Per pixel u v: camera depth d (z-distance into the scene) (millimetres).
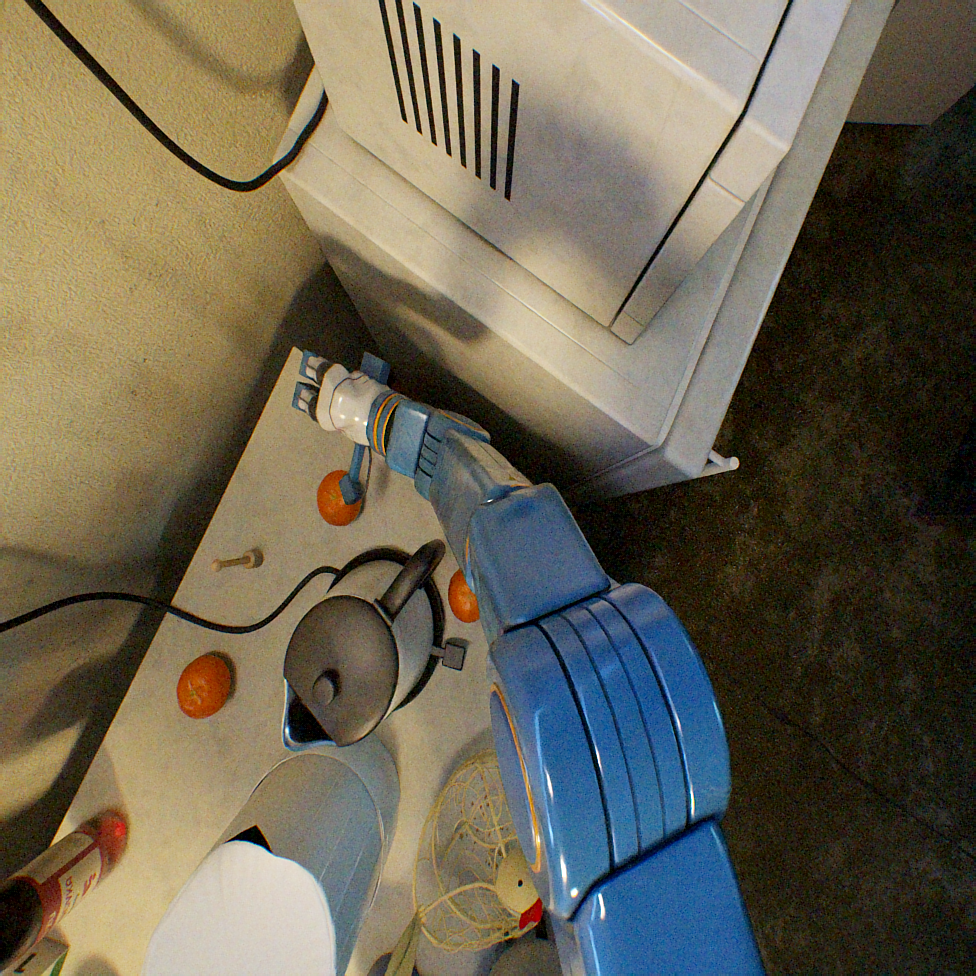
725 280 584
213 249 612
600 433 629
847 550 1549
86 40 408
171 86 486
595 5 268
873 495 1562
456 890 573
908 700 1528
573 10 276
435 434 480
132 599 668
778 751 1502
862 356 1589
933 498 1569
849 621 1535
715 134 284
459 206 517
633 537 1523
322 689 471
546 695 201
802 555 1542
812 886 1483
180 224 554
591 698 201
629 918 192
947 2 1279
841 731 1514
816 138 586
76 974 672
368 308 840
